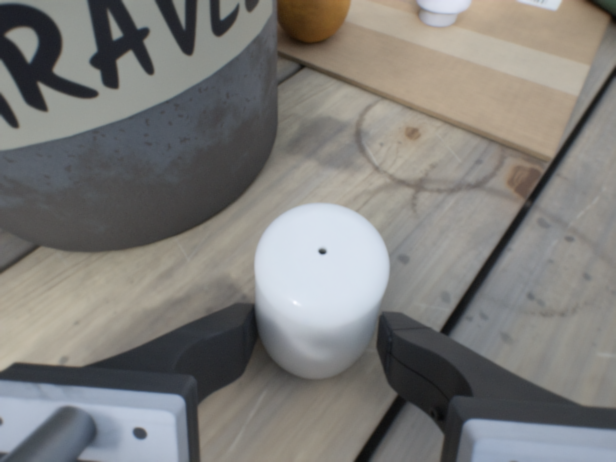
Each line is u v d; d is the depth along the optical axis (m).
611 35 0.278
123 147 0.115
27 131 0.096
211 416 0.134
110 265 0.172
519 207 0.186
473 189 0.193
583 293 0.158
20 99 0.087
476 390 0.076
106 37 0.086
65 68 0.086
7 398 0.057
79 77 0.089
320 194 0.194
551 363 0.141
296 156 0.211
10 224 0.146
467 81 0.241
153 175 0.133
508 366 0.141
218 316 0.115
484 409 0.057
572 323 0.150
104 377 0.063
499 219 0.181
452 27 0.282
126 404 0.056
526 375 0.139
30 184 0.115
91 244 0.162
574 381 0.137
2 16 0.072
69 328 0.154
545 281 0.161
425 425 0.130
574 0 0.302
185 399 0.059
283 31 0.285
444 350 0.096
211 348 0.102
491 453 0.051
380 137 0.218
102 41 0.086
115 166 0.120
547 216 0.182
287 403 0.135
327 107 0.236
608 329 0.148
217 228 0.182
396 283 0.163
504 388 0.077
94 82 0.092
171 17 0.093
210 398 0.137
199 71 0.113
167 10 0.091
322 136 0.220
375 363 0.143
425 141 0.215
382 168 0.203
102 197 0.131
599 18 0.284
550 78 0.241
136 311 0.158
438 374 0.094
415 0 0.309
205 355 0.100
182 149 0.132
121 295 0.163
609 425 0.054
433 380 0.096
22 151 0.102
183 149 0.132
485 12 0.294
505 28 0.279
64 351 0.149
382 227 0.180
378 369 0.142
